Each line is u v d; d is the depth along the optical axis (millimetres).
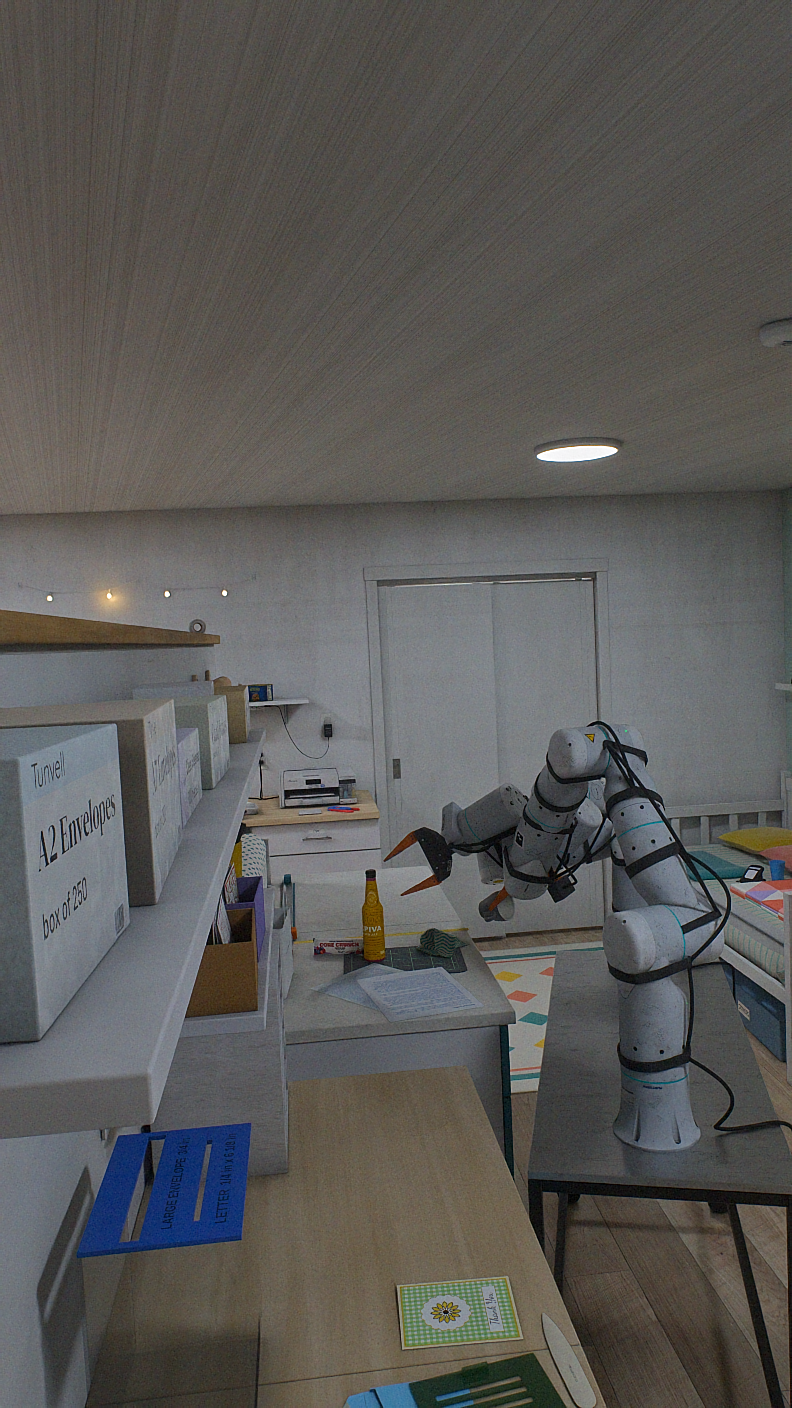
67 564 5147
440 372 2748
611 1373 2281
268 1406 1055
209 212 1670
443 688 5430
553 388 2989
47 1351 941
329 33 1195
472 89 1332
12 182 1532
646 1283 2589
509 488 5003
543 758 5557
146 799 572
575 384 2953
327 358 2562
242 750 1412
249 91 1311
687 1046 1790
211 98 1324
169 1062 394
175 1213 966
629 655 5513
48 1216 970
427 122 1412
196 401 2944
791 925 3595
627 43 1243
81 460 3760
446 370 2731
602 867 5636
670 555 5503
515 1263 1275
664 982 1775
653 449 4094
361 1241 1337
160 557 5197
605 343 2544
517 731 5530
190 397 2894
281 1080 1508
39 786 395
